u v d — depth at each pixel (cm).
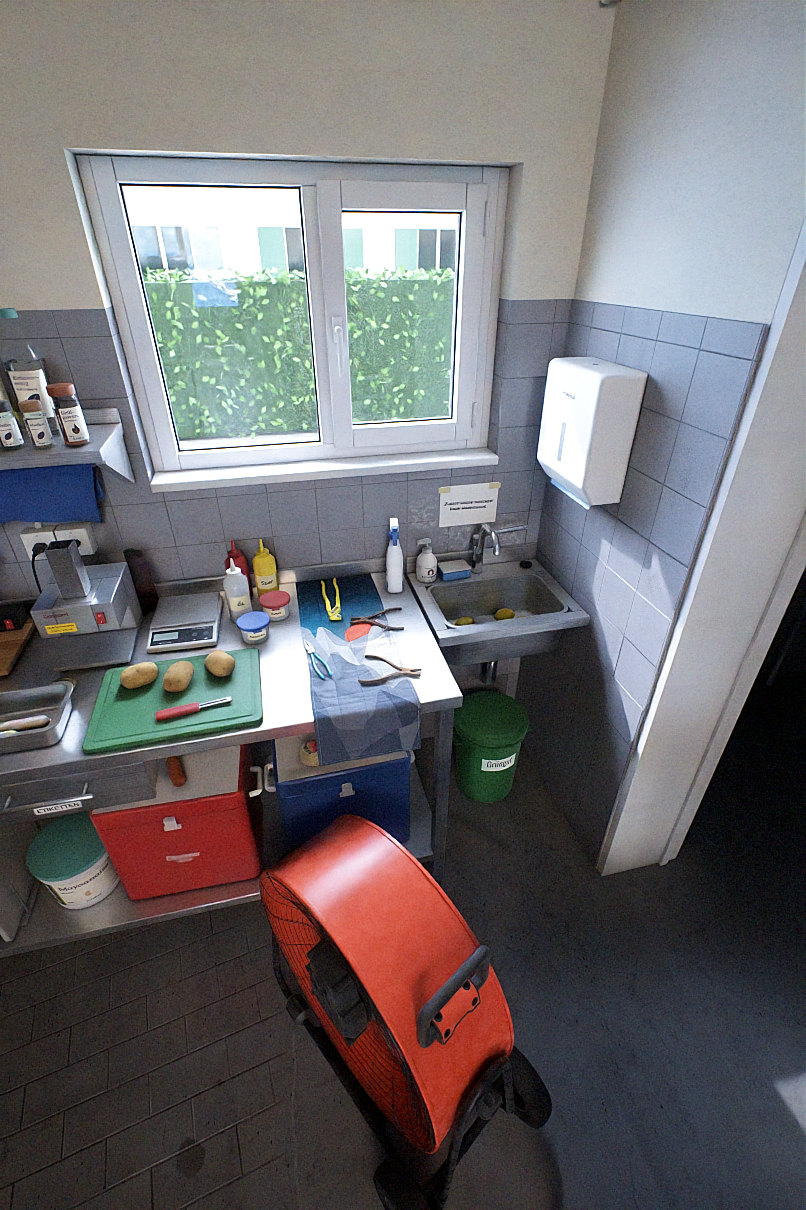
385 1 121.7
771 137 97.6
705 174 112.4
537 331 166.6
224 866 165.8
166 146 125.8
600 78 137.8
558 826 210.4
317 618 169.7
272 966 169.3
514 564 203.4
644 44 124.0
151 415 161.9
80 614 140.5
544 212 150.4
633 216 134.6
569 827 210.0
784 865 196.7
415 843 182.4
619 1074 146.7
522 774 231.5
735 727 254.1
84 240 131.1
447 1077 101.6
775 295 100.7
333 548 188.8
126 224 138.4
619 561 157.1
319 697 139.4
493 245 159.3
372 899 111.3
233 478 166.6
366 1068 138.9
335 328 156.6
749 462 114.2
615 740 171.2
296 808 159.8
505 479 190.2
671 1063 148.6
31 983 165.6
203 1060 149.6
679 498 130.4
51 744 125.5
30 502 151.9
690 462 125.5
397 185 144.8
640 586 149.2
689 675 146.2
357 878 115.1
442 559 197.9
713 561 126.5
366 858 119.3
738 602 135.7
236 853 163.7
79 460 129.9
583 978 166.2
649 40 122.4
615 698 168.2
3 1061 149.5
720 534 122.7
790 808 216.9
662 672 146.0
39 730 121.2
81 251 132.0
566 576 188.2
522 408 178.2
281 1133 137.1
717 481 118.7
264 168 138.4
